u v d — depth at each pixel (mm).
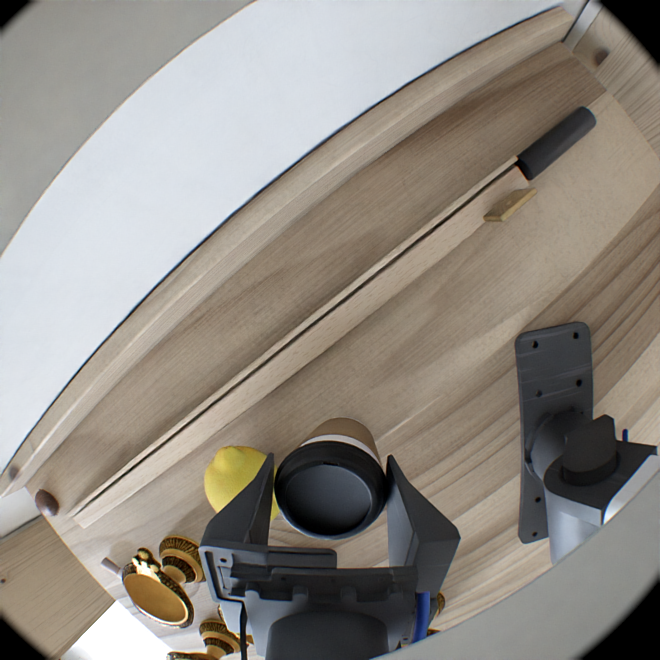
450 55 234
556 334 271
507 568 294
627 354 268
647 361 264
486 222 286
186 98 134
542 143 254
